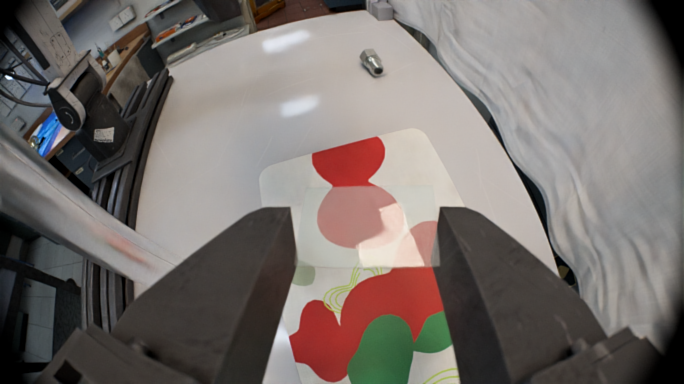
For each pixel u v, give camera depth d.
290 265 0.092
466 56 0.298
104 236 0.110
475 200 0.253
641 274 0.082
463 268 0.063
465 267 0.062
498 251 0.062
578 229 0.165
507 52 0.226
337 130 0.317
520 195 0.248
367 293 0.220
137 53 0.757
